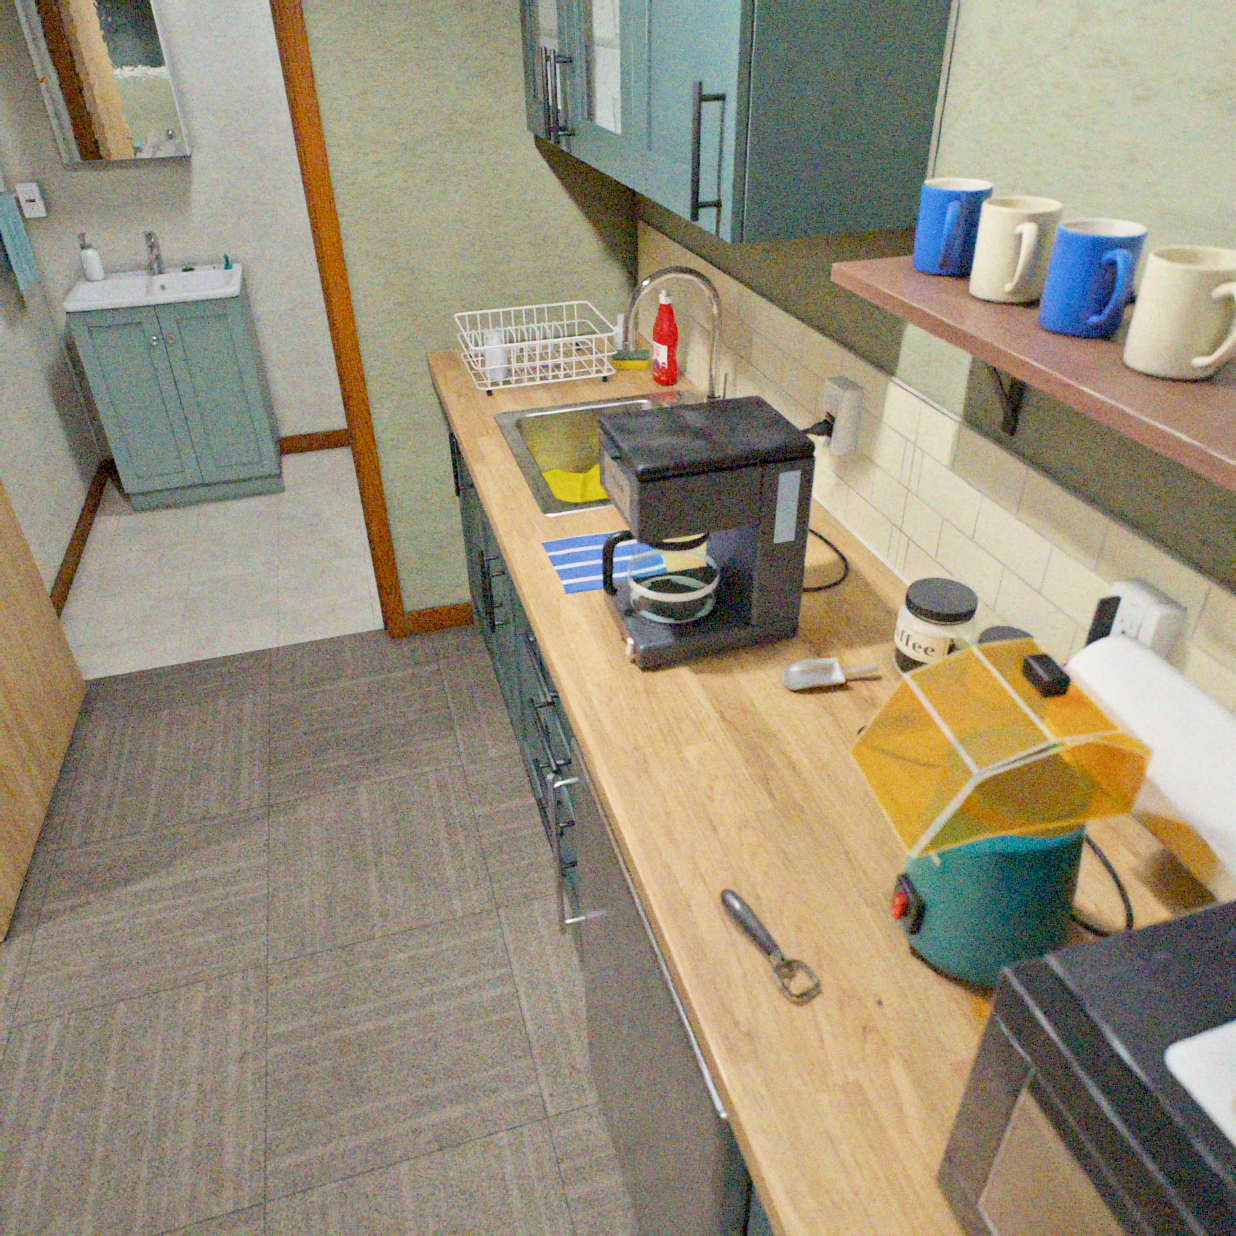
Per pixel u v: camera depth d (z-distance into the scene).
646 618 1.403
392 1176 1.683
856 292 1.153
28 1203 1.657
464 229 2.492
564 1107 1.780
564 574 1.602
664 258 2.411
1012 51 1.142
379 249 2.459
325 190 2.340
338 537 3.643
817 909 1.018
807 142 1.251
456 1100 1.795
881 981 0.944
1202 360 0.811
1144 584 1.066
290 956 2.070
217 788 2.510
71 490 3.614
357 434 2.686
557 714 1.759
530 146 2.433
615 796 1.165
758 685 1.343
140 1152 1.726
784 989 0.927
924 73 1.247
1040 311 0.963
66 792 2.508
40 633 2.578
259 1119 1.772
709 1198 1.009
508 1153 1.712
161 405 3.638
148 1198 1.660
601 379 2.388
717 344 1.974
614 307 2.717
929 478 1.449
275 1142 1.736
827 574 1.588
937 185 1.142
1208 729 0.853
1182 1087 0.552
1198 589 1.006
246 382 3.675
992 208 0.999
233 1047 1.894
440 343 2.630
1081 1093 0.566
